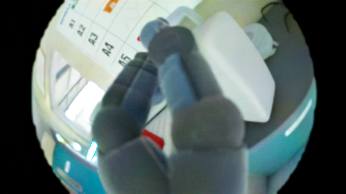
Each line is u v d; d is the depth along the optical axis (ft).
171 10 1.343
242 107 0.637
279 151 0.868
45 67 1.848
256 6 1.148
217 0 1.238
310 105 0.491
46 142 4.411
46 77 2.043
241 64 0.482
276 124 0.586
